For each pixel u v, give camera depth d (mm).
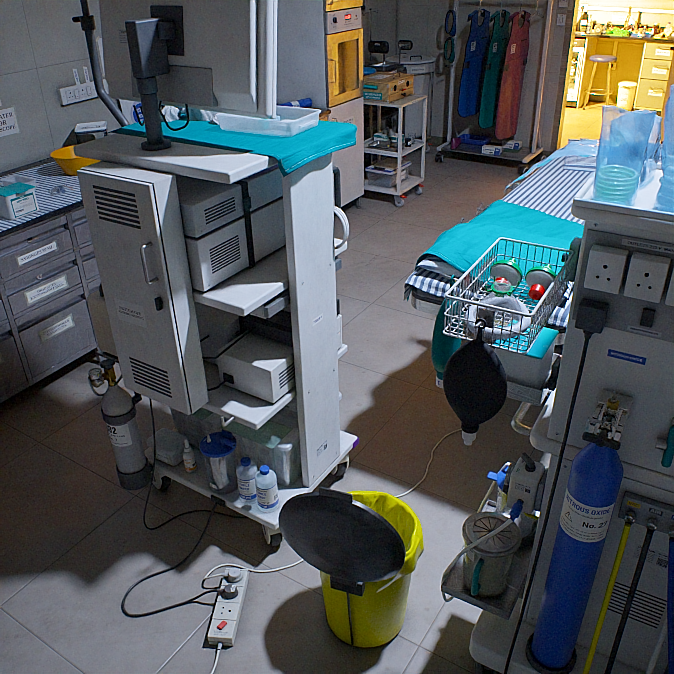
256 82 1612
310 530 1554
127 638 1981
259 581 2155
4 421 2930
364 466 2620
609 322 1234
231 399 2038
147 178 1628
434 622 2004
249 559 2235
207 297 1798
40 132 3498
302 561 2222
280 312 2115
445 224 4813
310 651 1932
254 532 2339
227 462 2385
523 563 1695
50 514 2434
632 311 1201
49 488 2554
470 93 5833
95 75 1991
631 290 1154
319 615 2038
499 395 1104
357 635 1895
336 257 2115
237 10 1549
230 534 2333
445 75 6274
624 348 1245
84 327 3150
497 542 1535
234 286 1845
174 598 2104
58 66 3481
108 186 1675
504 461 2619
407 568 1762
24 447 2771
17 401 3060
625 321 1216
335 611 1882
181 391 1909
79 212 2955
